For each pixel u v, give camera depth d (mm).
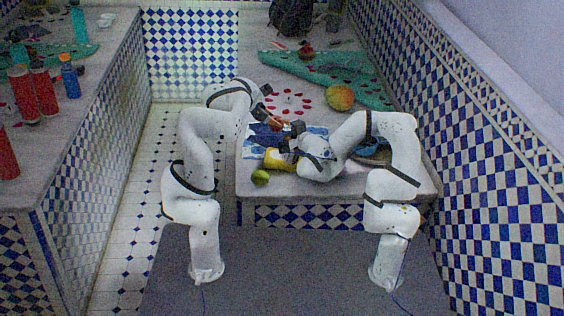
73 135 1986
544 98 1217
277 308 1478
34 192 1658
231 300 1494
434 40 1809
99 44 2687
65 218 1930
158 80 3639
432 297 1541
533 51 1262
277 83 2429
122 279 2329
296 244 1705
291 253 1668
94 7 3231
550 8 1189
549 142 1136
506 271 1309
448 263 1680
